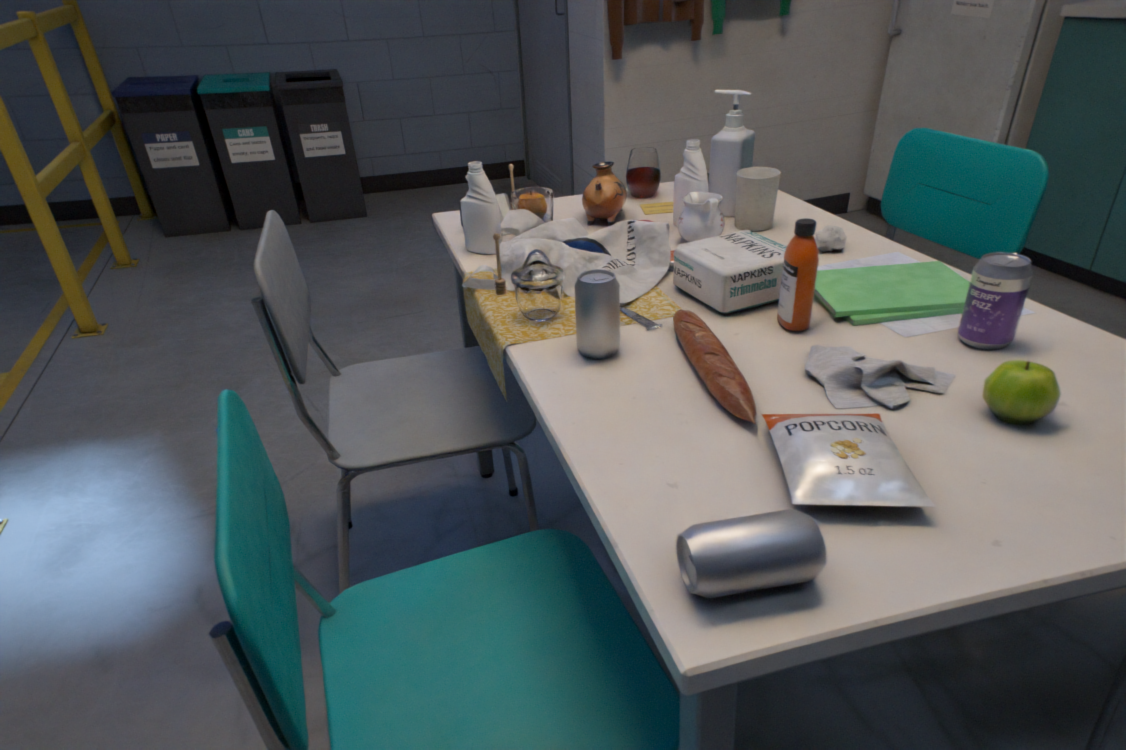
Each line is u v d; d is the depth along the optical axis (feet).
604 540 2.707
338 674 3.404
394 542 6.353
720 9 10.655
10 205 14.112
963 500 2.745
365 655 3.481
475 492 6.872
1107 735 4.227
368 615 3.681
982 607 2.384
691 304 4.291
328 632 3.609
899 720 4.812
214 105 12.826
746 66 11.472
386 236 13.246
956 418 3.187
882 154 12.259
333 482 7.120
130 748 4.929
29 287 11.646
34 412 8.514
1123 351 3.600
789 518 2.354
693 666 2.168
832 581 2.427
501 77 15.369
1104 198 9.413
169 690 5.264
